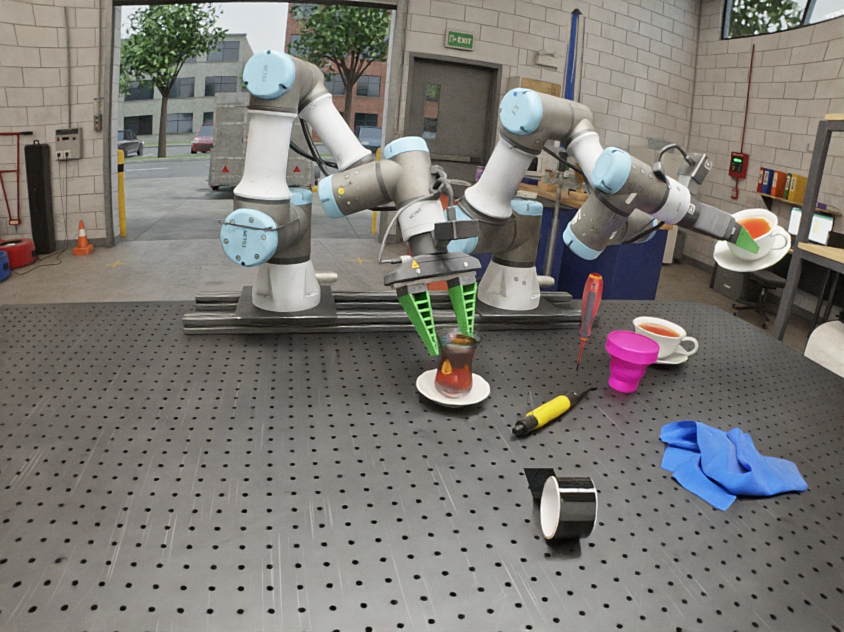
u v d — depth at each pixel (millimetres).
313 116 752
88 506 412
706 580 389
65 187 4429
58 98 4063
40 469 443
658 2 5261
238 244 712
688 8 5376
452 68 5221
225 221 712
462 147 5603
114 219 4759
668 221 651
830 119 1145
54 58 3905
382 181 670
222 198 8271
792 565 396
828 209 3917
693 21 5464
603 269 2814
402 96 5073
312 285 900
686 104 5915
